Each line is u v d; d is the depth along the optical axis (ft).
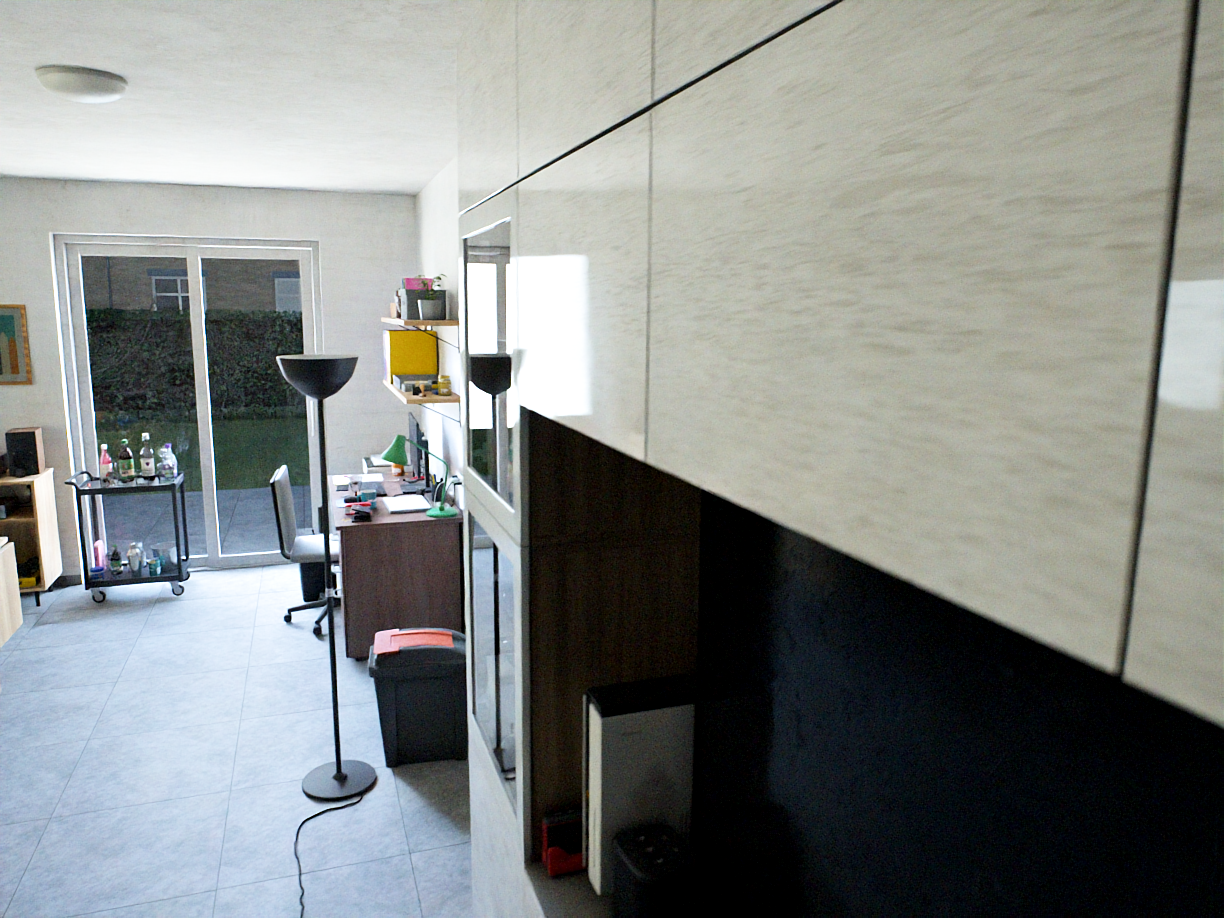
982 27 1.504
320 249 18.999
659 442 3.003
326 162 15.008
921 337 1.700
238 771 11.124
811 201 2.041
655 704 4.974
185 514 18.642
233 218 18.308
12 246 17.022
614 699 4.961
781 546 3.995
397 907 8.629
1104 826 2.385
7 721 12.318
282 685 13.687
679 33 2.693
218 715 12.642
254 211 18.424
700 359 2.659
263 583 18.708
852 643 3.497
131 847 9.499
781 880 4.137
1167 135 1.191
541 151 4.265
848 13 1.867
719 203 2.488
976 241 1.547
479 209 5.782
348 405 19.757
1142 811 2.270
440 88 9.857
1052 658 2.537
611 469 5.225
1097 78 1.292
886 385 1.811
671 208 2.810
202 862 9.271
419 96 10.241
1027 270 1.441
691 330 2.711
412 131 12.304
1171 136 1.186
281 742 11.891
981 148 1.523
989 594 1.559
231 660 14.622
